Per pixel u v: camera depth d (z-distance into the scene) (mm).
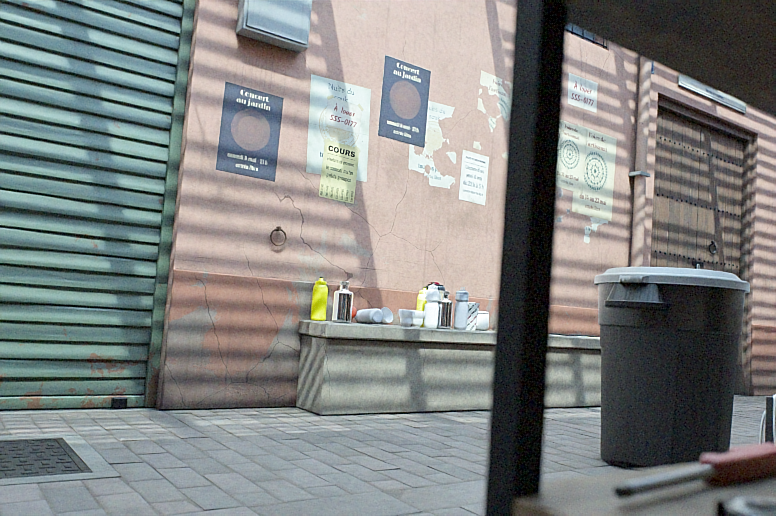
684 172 5465
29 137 2769
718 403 2364
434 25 3885
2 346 2698
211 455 2188
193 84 3068
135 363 2993
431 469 2212
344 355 3184
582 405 4152
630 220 4902
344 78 3530
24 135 2754
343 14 3534
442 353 3525
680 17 438
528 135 420
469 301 3981
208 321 3074
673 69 526
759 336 5903
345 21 3540
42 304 2789
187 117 3065
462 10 4010
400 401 3365
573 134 4558
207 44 3109
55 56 2830
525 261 411
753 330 5847
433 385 3487
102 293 2924
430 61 3863
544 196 420
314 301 3297
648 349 2385
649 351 2383
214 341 3088
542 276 418
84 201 2888
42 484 1733
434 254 3852
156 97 3067
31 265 2759
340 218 3499
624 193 4868
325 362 3129
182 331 3005
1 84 2714
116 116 2957
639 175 4848
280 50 3321
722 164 5801
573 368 4111
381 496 1843
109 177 2945
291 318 3314
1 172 2715
